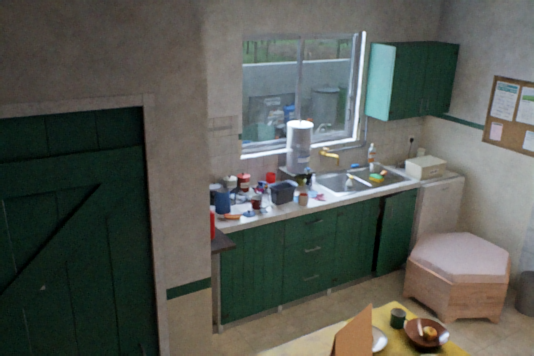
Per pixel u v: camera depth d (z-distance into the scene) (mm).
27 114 1454
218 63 3656
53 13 1403
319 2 3934
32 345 1727
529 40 3977
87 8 1444
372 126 4679
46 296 1694
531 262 4287
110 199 1680
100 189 1650
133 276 1845
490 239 4615
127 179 1688
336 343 2063
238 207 3741
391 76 4196
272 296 3909
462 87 4590
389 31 4412
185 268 1930
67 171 1572
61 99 1489
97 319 1827
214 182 3877
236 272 3632
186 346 2065
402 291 4392
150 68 1598
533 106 4028
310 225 3866
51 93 1469
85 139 1586
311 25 3966
